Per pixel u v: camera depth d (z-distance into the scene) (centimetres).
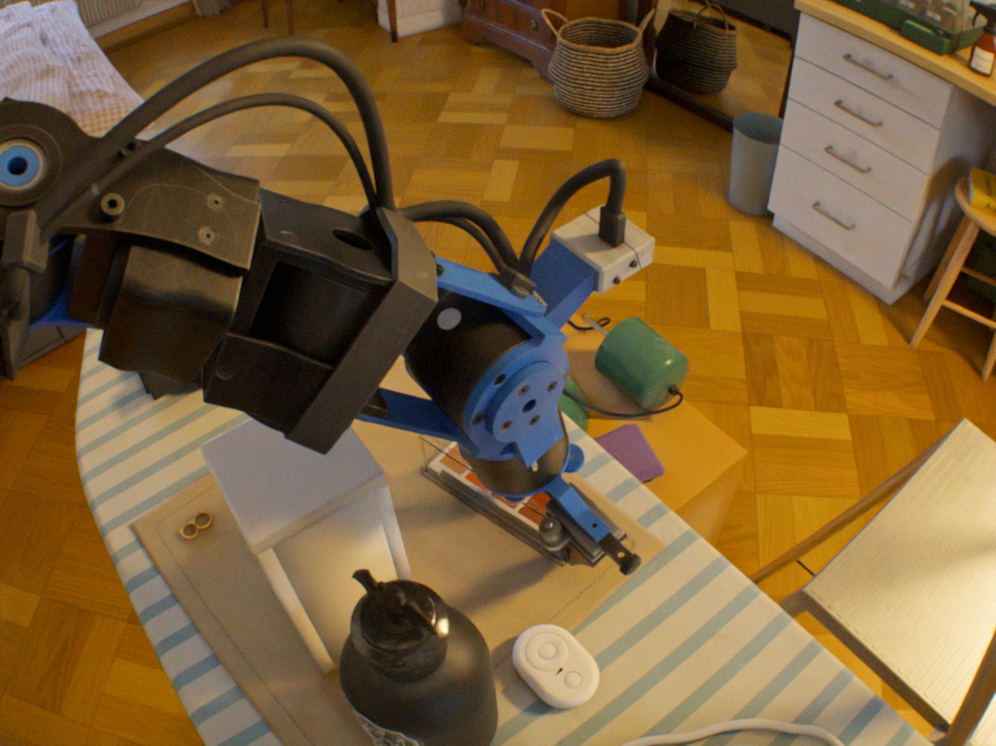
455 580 51.2
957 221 207.3
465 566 52.0
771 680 45.4
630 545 52.8
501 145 263.1
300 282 28.6
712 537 136.1
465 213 35.1
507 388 32.9
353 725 44.0
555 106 283.2
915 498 68.2
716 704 44.5
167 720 127.7
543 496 55.0
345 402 30.6
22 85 170.1
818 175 199.3
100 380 64.8
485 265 217.3
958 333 196.2
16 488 164.9
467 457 40.3
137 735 124.9
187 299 24.9
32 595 144.6
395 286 28.9
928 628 58.7
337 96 296.2
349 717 44.3
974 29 154.3
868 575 63.0
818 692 44.4
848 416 176.8
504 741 43.5
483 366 32.8
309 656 47.2
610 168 32.8
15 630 138.1
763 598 49.6
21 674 131.0
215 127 284.9
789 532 155.6
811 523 156.8
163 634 48.0
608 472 57.3
